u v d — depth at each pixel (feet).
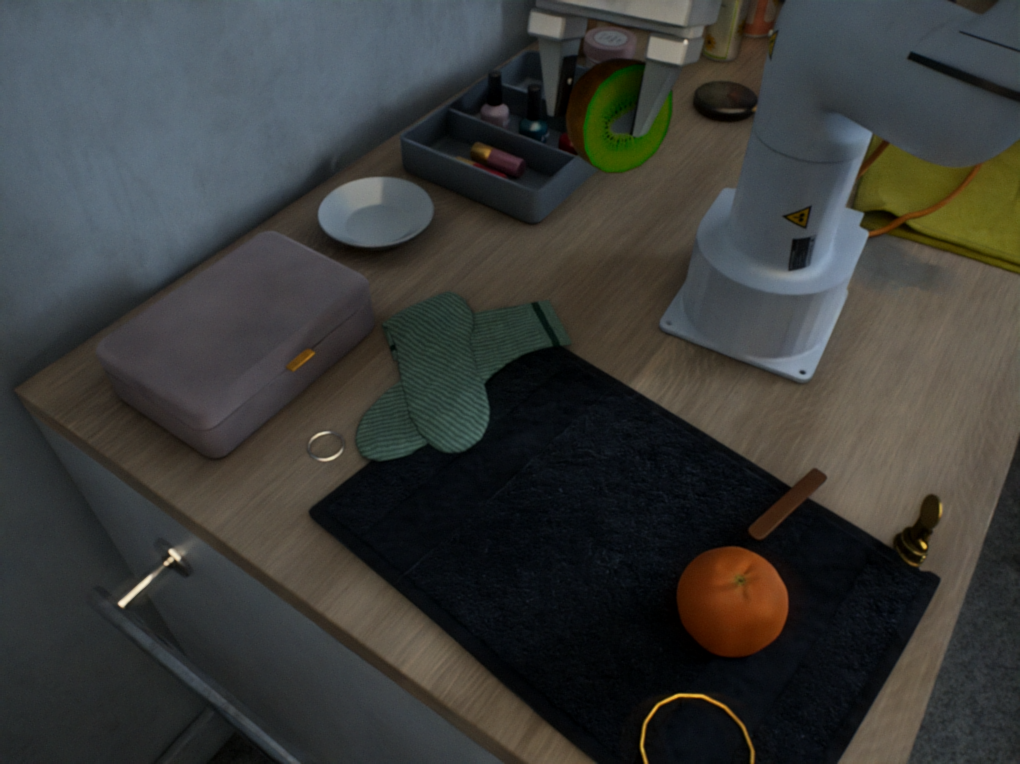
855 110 1.632
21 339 2.124
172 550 2.125
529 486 1.892
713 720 1.534
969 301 2.361
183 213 2.383
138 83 2.086
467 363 2.133
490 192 2.593
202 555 1.996
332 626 1.692
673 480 1.907
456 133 2.888
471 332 2.212
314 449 1.975
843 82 1.615
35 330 2.146
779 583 1.561
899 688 1.591
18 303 2.073
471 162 2.693
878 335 2.261
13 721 2.704
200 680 1.928
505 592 1.709
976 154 1.509
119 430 2.010
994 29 1.384
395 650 1.634
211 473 1.924
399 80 2.928
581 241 2.535
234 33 2.262
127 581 2.875
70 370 2.145
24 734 2.775
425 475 1.911
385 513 1.839
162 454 1.961
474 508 1.850
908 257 2.495
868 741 1.522
